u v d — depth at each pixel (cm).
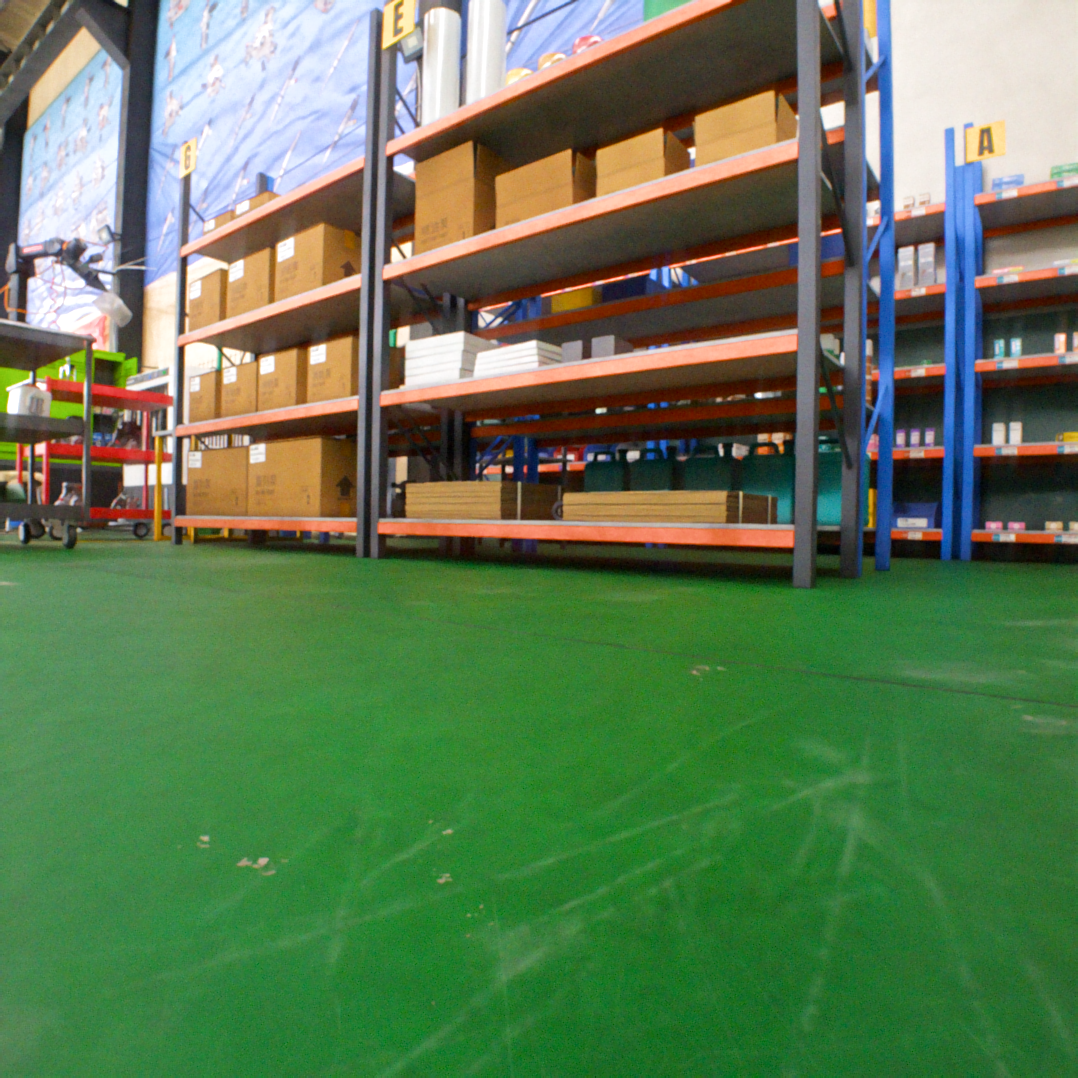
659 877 26.0
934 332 351.8
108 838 27.8
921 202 316.4
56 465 639.0
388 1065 16.4
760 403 204.7
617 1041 17.4
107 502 680.8
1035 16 319.0
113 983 18.9
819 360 153.2
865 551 374.0
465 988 19.4
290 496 279.6
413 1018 18.1
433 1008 18.5
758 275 205.0
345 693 53.3
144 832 28.5
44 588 122.6
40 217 1186.9
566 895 24.7
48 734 40.8
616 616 101.3
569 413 474.5
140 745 39.6
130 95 896.1
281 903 23.6
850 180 183.4
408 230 356.5
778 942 21.8
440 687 56.0
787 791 34.7
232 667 61.5
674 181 170.8
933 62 348.0
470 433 276.1
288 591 127.4
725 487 244.4
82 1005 17.9
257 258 291.2
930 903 24.0
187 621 87.9
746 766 38.4
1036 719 47.9
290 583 143.3
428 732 43.9
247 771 36.1
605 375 184.1
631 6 456.3
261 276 289.2
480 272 240.7
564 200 203.5
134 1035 16.9
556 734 44.0
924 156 352.4
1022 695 55.0
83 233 1055.5
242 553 261.1
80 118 1074.7
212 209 799.9
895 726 46.3
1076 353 279.0
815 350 150.8
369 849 27.9
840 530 186.7
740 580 172.7
